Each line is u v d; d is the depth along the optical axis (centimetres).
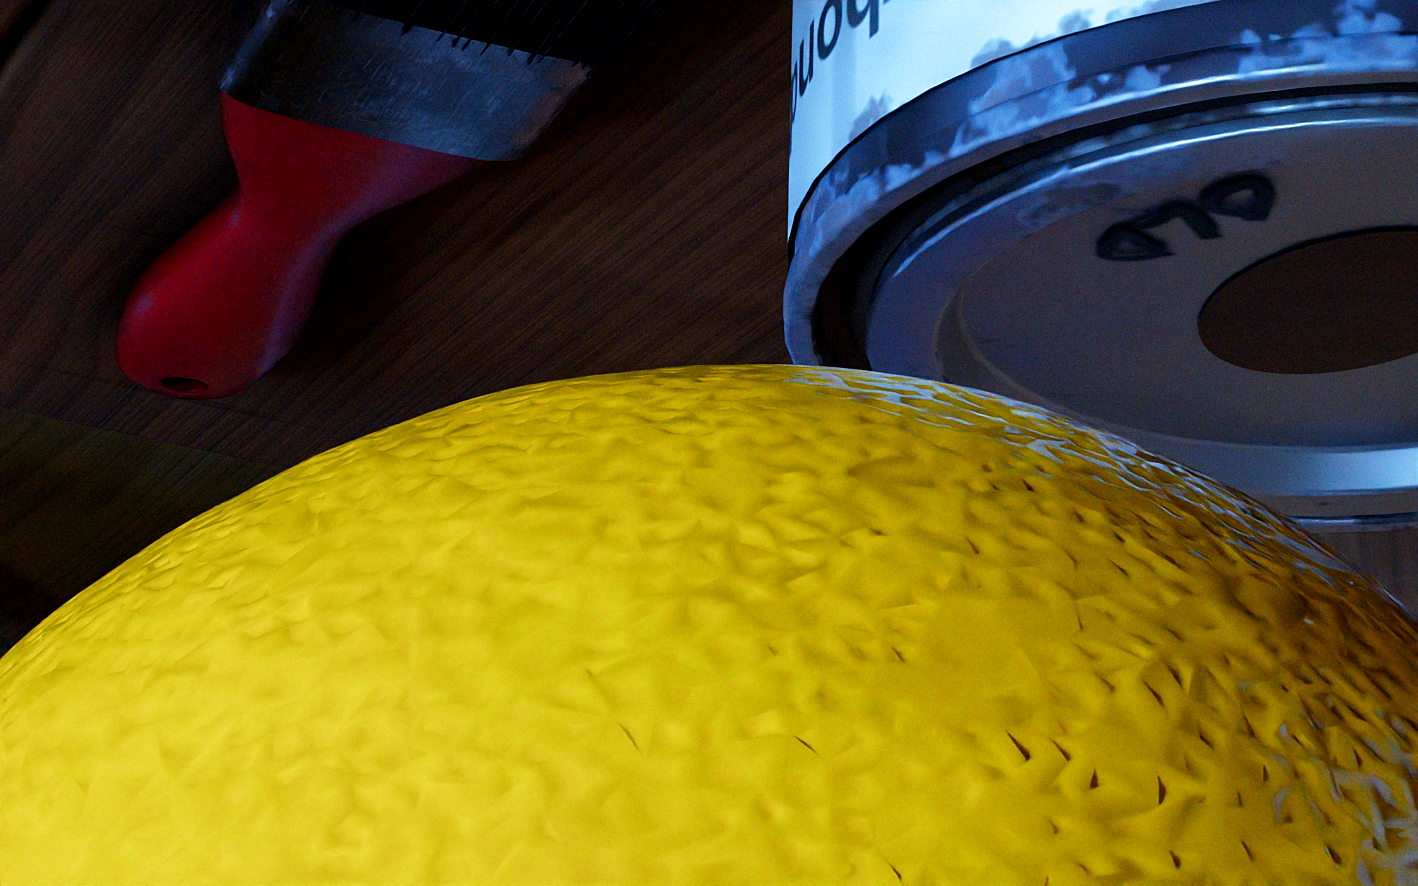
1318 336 34.1
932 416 9.5
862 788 7.7
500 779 7.7
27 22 54.2
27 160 58.0
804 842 7.5
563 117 55.9
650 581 8.3
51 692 8.7
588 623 8.2
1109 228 32.0
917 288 32.3
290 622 8.4
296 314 60.2
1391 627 9.3
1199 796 7.9
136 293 61.0
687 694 7.9
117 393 67.4
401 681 8.1
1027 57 29.8
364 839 7.6
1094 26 29.3
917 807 7.7
